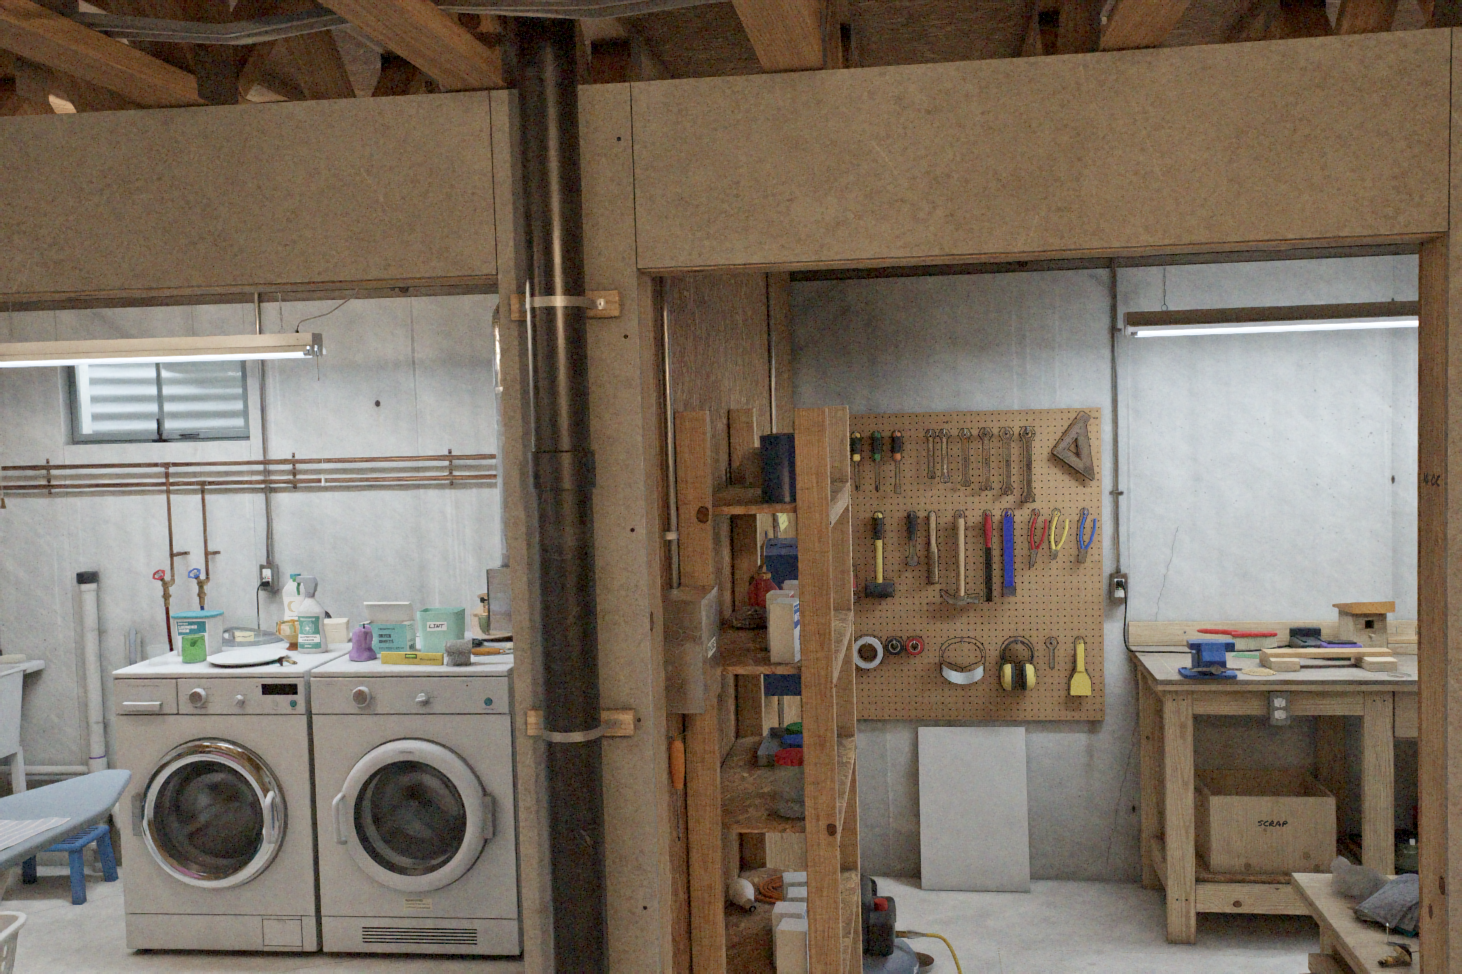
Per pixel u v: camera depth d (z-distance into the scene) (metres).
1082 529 4.998
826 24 2.161
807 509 2.609
